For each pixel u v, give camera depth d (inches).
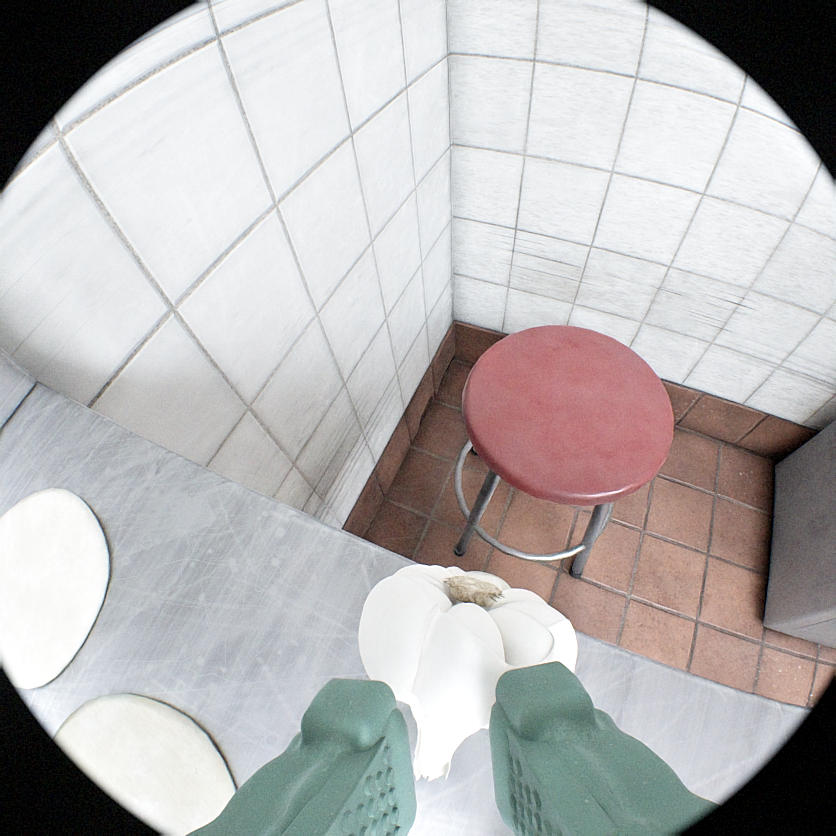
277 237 16.22
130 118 9.27
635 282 31.65
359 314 24.69
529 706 2.63
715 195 23.77
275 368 19.00
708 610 33.48
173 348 13.44
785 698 28.93
